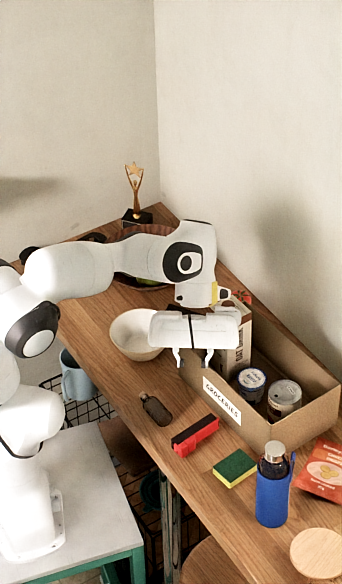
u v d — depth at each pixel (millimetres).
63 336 2886
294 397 2574
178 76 2893
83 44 2818
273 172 2664
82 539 2648
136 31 2882
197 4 2676
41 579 2604
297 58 2402
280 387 2596
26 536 2591
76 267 2233
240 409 2575
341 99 2321
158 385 2756
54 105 2875
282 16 2392
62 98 2876
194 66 2801
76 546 2635
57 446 2847
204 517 2488
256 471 2565
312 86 2393
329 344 2741
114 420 3196
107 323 2913
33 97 2827
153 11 2876
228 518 2475
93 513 2700
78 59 2835
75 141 2977
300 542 2350
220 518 2476
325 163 2460
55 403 2449
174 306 2892
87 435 2870
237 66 2625
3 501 2604
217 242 3056
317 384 2653
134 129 3063
